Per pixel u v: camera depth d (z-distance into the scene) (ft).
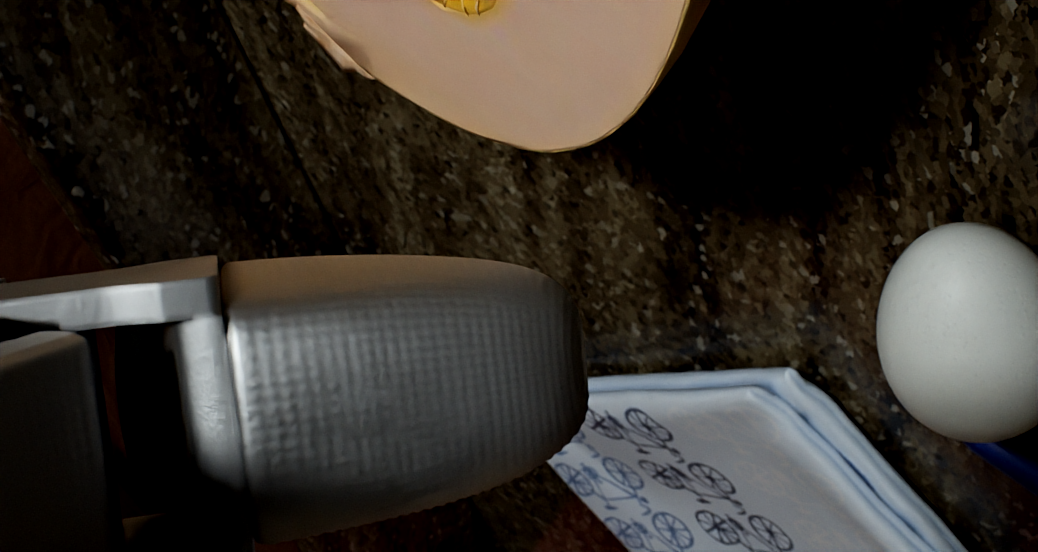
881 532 1.744
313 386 0.480
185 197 1.993
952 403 1.273
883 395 1.649
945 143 1.287
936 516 1.746
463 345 0.492
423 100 1.200
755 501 1.921
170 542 0.496
